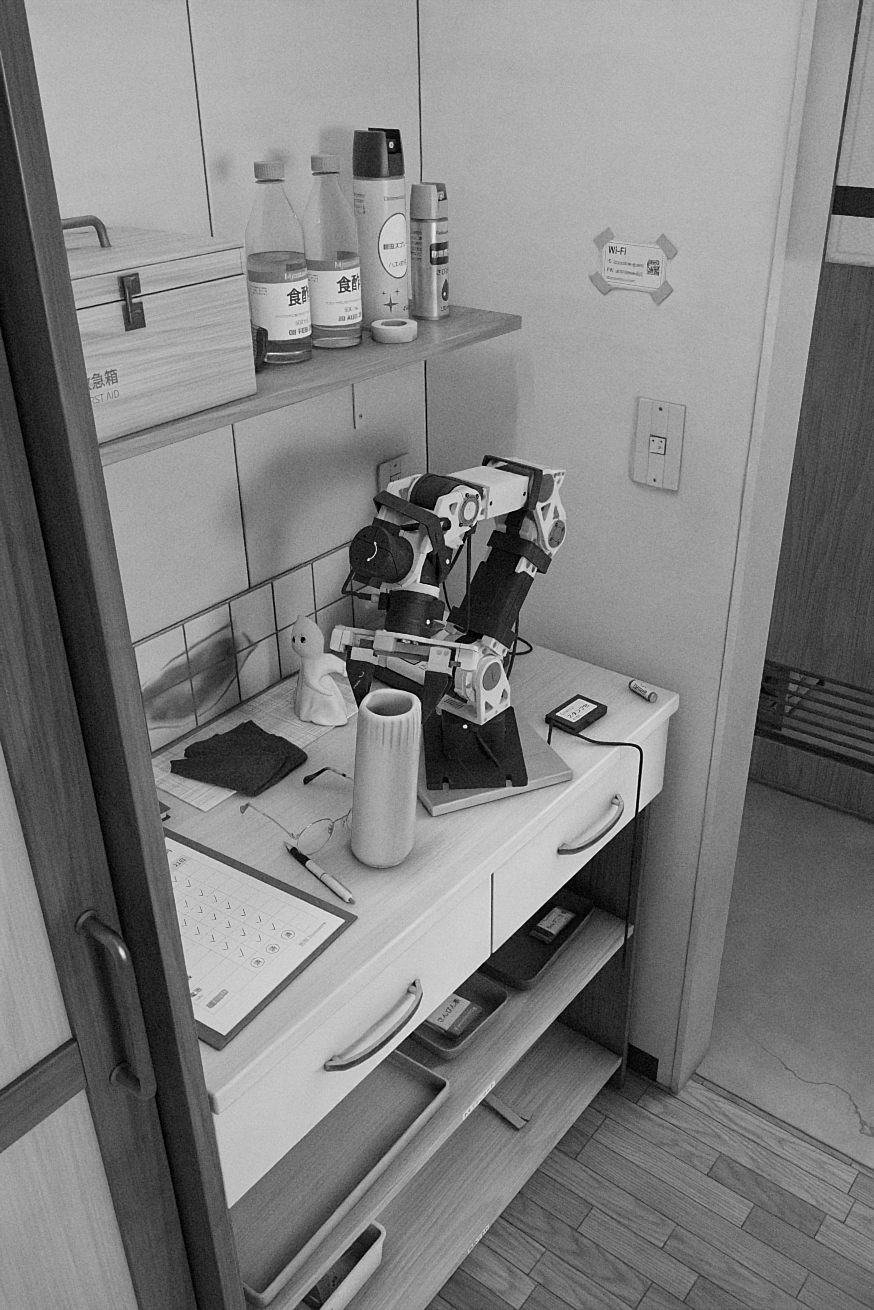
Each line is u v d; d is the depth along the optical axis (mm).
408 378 1731
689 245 1414
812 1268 1761
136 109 1233
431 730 1521
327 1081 1201
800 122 1272
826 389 2379
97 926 816
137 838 790
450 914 1310
